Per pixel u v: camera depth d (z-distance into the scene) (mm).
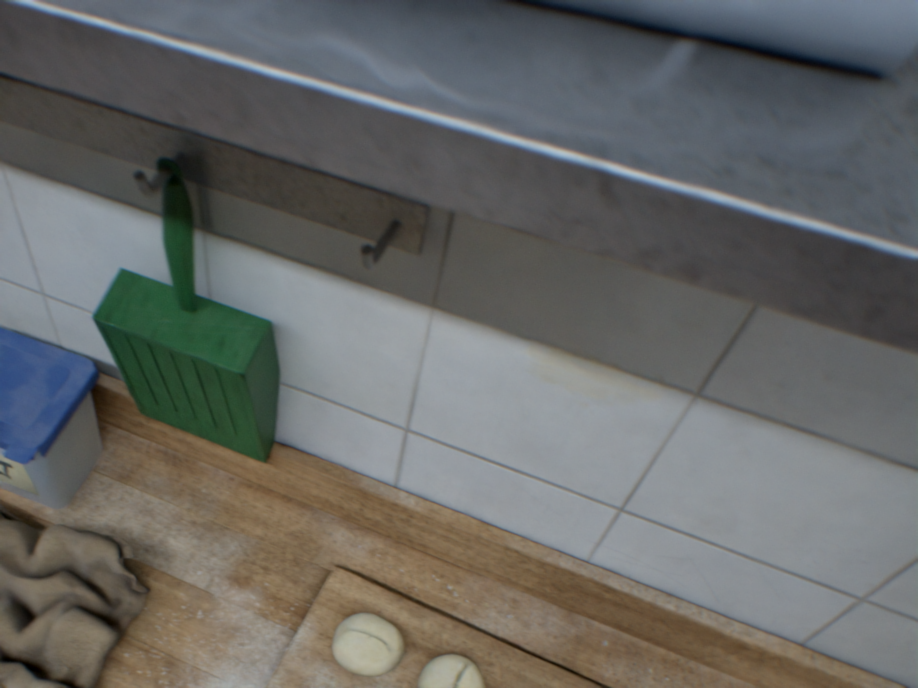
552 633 843
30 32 281
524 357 640
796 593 715
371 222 590
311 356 751
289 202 608
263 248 671
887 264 218
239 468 917
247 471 915
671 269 246
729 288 243
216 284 730
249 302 730
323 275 665
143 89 279
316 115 258
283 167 586
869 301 228
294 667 803
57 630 798
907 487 580
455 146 246
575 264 556
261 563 885
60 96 624
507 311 613
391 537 891
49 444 805
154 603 866
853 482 597
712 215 228
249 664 833
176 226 645
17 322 926
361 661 777
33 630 804
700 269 242
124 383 910
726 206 225
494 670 798
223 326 716
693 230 234
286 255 666
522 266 576
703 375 581
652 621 801
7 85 639
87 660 806
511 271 583
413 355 692
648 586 788
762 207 222
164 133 609
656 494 695
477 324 635
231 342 711
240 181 613
